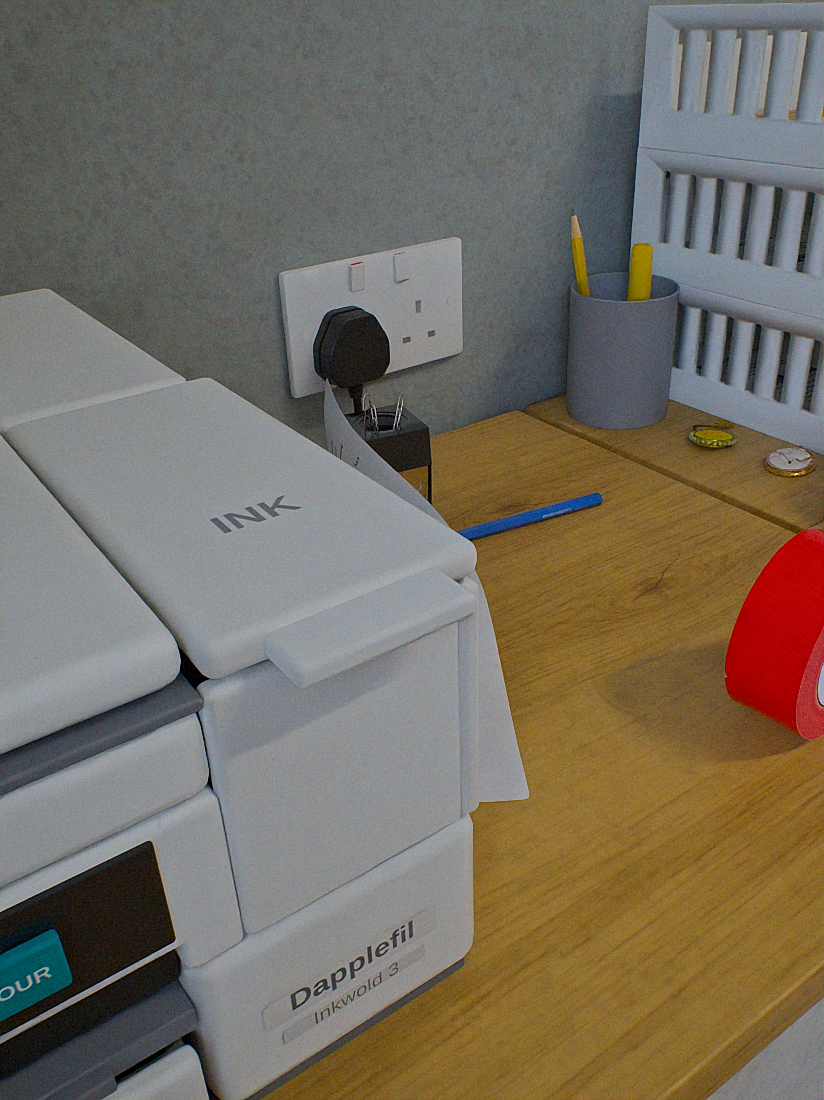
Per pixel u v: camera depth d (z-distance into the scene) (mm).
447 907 302
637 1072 300
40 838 204
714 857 372
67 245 548
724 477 651
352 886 274
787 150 625
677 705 450
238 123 576
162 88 544
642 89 744
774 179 638
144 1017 253
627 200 780
